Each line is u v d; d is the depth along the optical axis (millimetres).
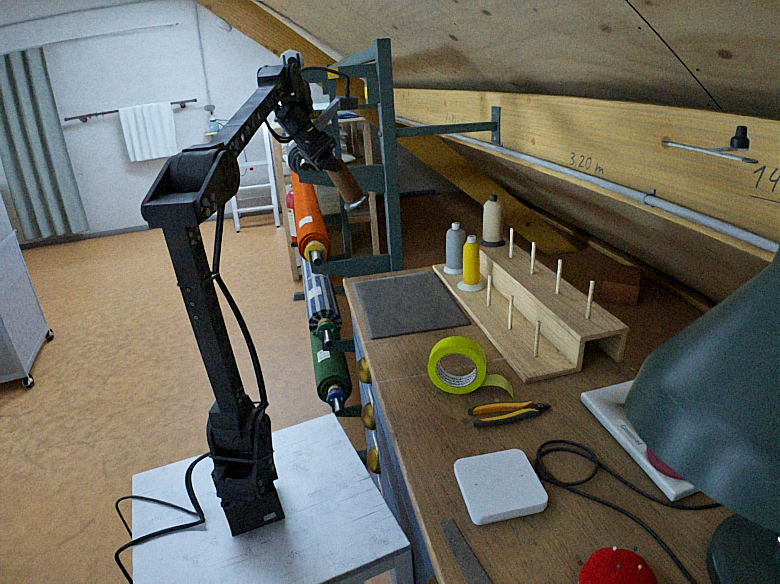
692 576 459
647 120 777
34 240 4812
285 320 2912
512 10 850
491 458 633
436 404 777
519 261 1128
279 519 740
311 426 953
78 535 1477
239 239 4500
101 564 1376
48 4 3953
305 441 912
